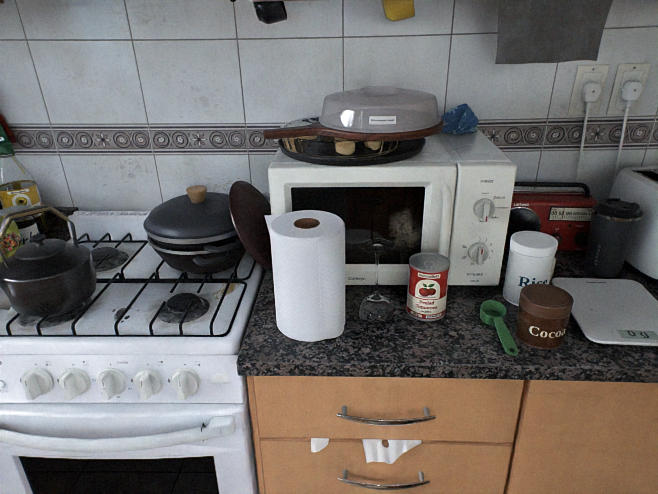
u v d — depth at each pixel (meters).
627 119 1.212
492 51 1.156
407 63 1.175
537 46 0.921
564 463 0.937
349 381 0.874
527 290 0.859
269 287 1.052
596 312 0.912
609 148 1.244
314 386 0.882
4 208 1.193
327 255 0.806
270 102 1.228
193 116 1.251
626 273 1.077
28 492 1.056
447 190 0.897
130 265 1.193
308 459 0.963
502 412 0.889
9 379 0.944
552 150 1.253
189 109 1.244
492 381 0.860
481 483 0.971
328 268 0.817
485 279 0.997
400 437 0.927
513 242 0.934
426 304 0.909
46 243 0.961
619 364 0.809
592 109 1.199
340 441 0.939
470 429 0.911
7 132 1.280
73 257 0.958
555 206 1.121
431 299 0.903
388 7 0.940
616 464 0.931
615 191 1.135
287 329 0.878
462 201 0.926
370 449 0.917
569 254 1.163
